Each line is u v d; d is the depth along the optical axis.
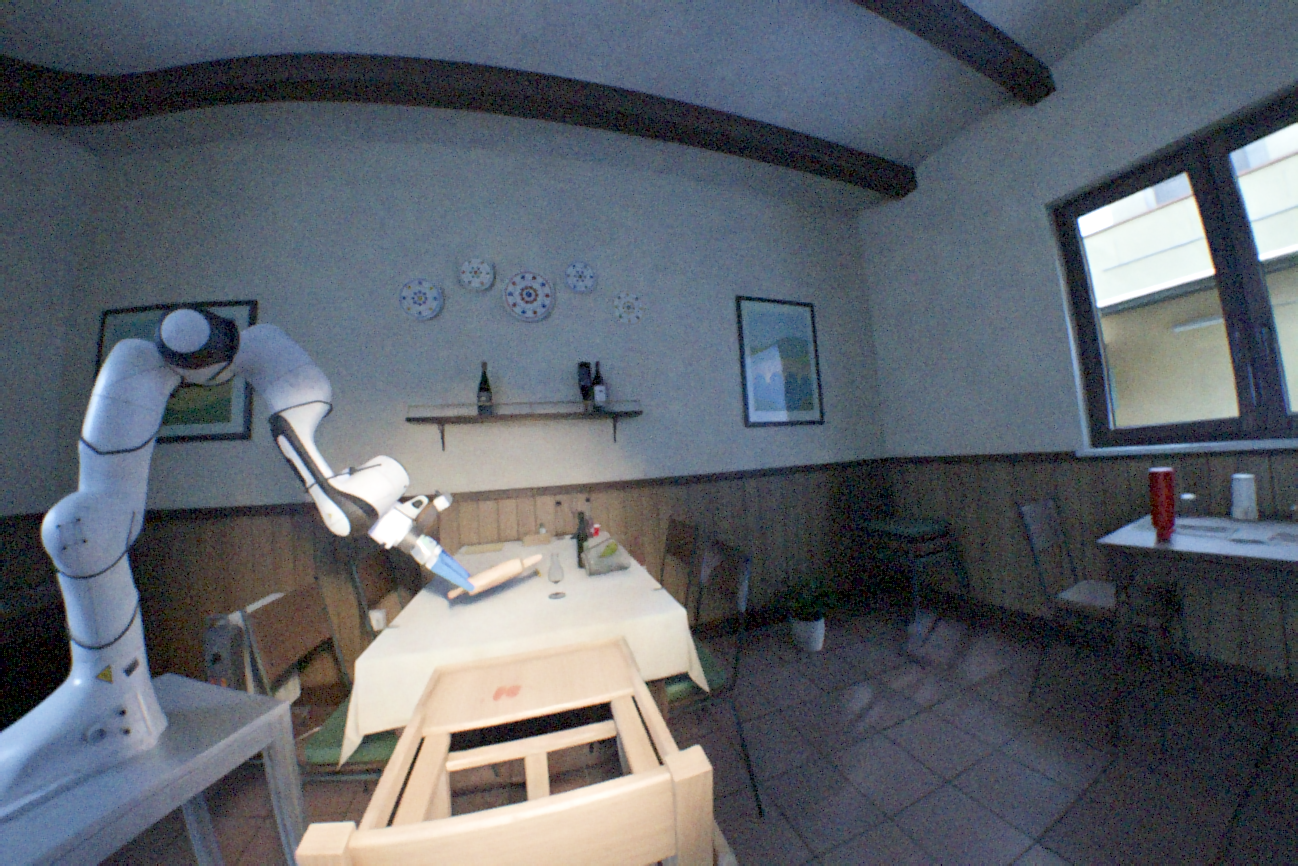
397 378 1.918
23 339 1.157
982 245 2.071
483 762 0.541
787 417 2.583
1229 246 1.057
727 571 1.363
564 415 2.000
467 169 2.106
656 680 0.974
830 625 2.324
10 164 1.093
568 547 1.769
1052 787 0.942
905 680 1.668
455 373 2.006
